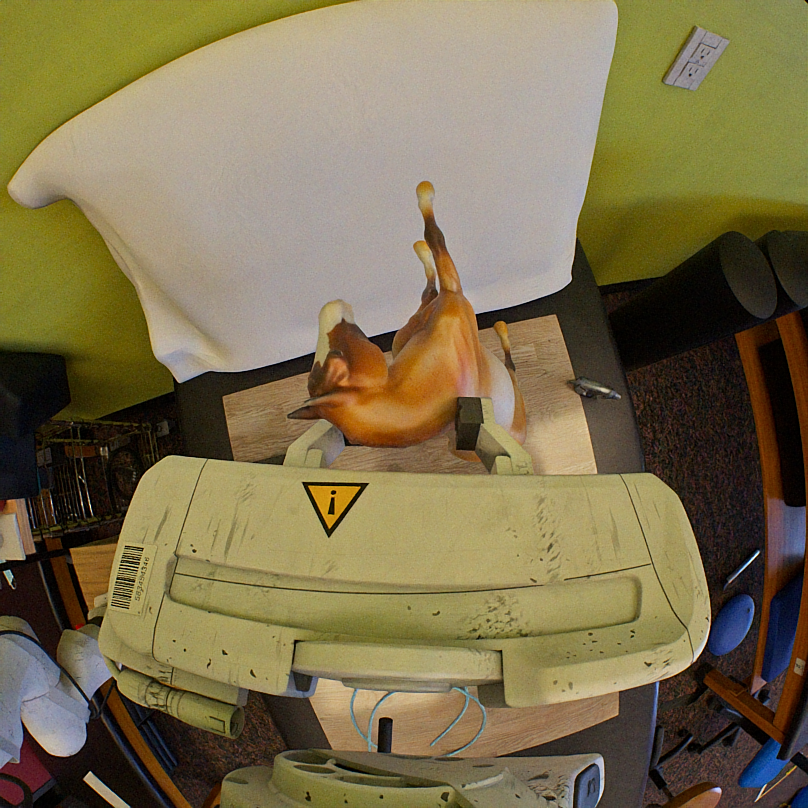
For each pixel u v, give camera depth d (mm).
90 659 390
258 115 219
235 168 251
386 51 197
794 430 786
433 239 173
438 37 192
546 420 524
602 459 518
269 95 208
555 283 487
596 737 465
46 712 245
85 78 161
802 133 288
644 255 958
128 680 74
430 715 488
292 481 117
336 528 105
